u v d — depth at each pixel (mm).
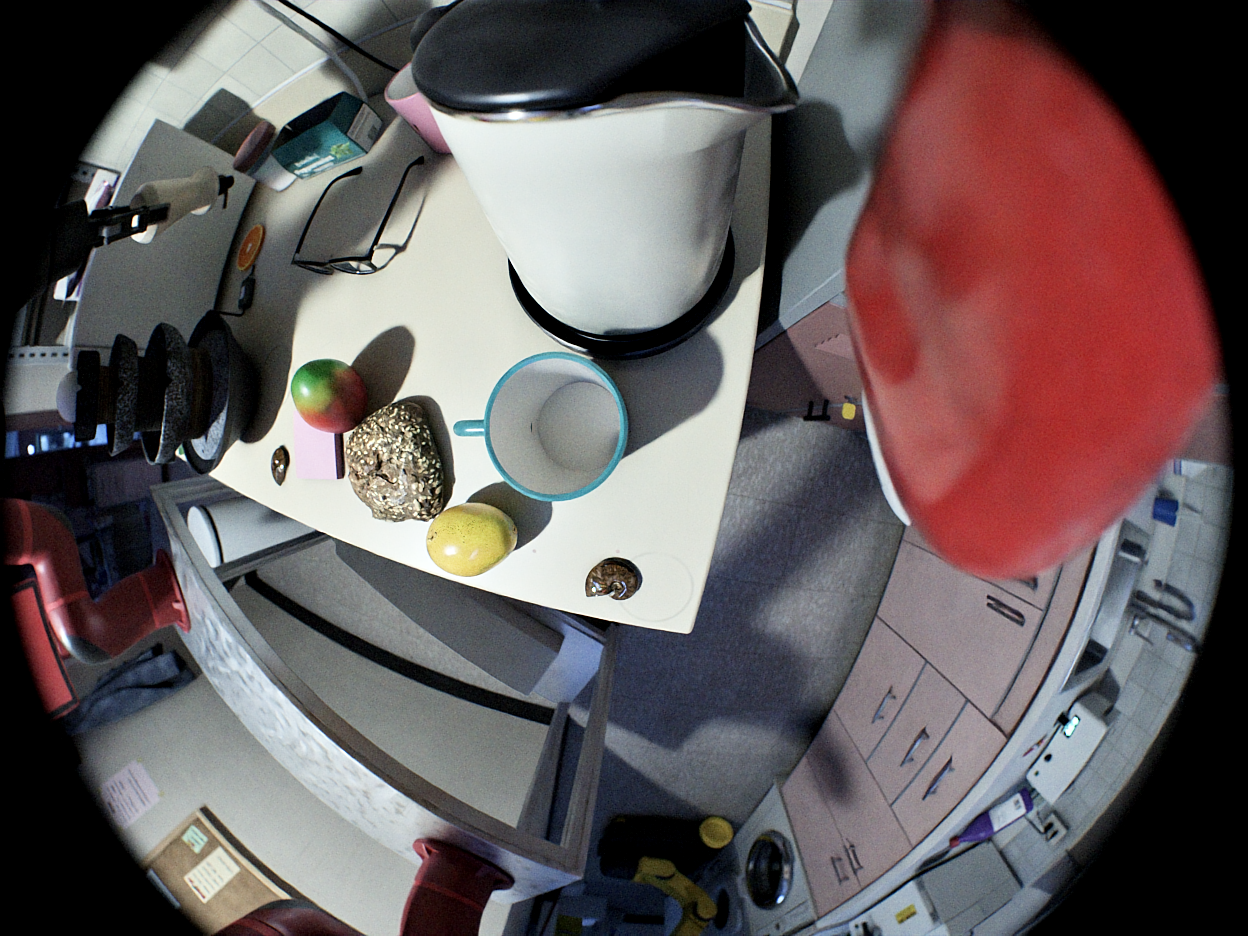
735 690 1270
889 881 372
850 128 145
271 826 362
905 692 789
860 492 1142
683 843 1232
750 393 809
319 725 362
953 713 563
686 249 147
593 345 258
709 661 1262
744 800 1354
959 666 616
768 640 1233
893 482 62
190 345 242
